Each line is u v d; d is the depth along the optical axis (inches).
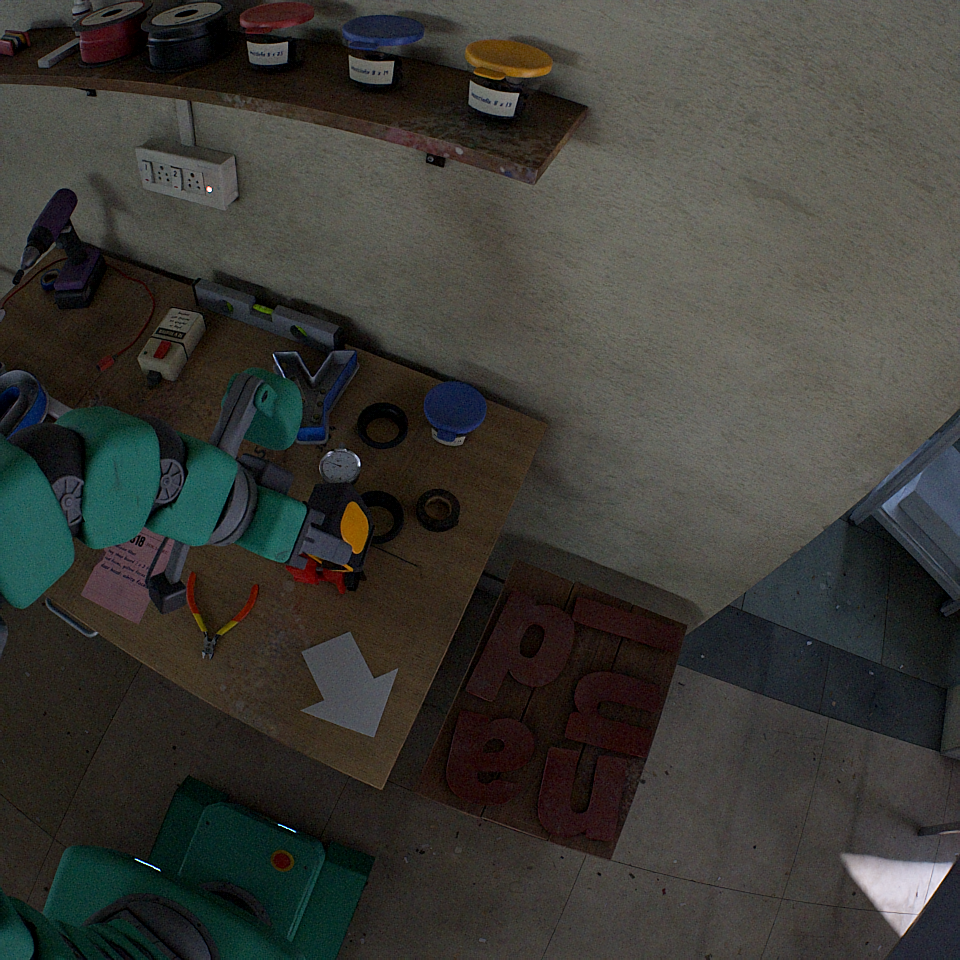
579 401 38.43
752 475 37.61
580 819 40.65
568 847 39.83
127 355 37.78
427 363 40.82
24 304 38.75
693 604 53.14
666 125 22.73
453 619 32.55
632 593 55.47
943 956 31.83
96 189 37.46
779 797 57.91
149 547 31.44
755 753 60.41
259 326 40.31
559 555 54.69
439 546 34.57
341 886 44.08
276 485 18.92
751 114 20.80
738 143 22.08
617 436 39.66
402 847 51.17
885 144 19.09
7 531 10.34
